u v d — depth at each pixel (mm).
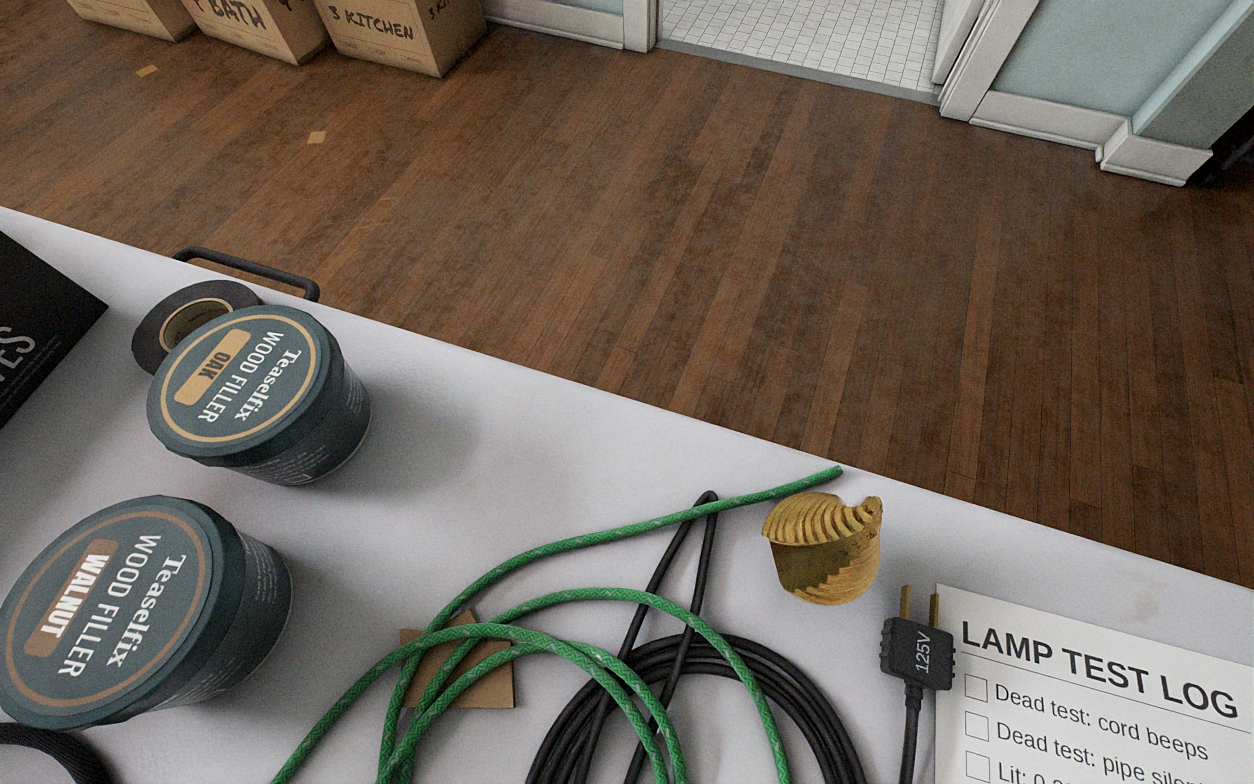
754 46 1775
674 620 249
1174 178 1413
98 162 1546
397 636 248
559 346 1211
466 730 230
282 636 249
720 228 1379
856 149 1518
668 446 292
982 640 242
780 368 1173
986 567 258
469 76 1721
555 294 1284
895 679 236
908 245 1340
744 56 1742
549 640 234
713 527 264
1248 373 1148
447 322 1249
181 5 1820
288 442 243
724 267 1316
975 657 239
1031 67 1415
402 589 258
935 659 227
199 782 222
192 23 1866
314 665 243
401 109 1643
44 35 1882
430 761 225
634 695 235
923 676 224
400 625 250
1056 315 1229
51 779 224
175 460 293
